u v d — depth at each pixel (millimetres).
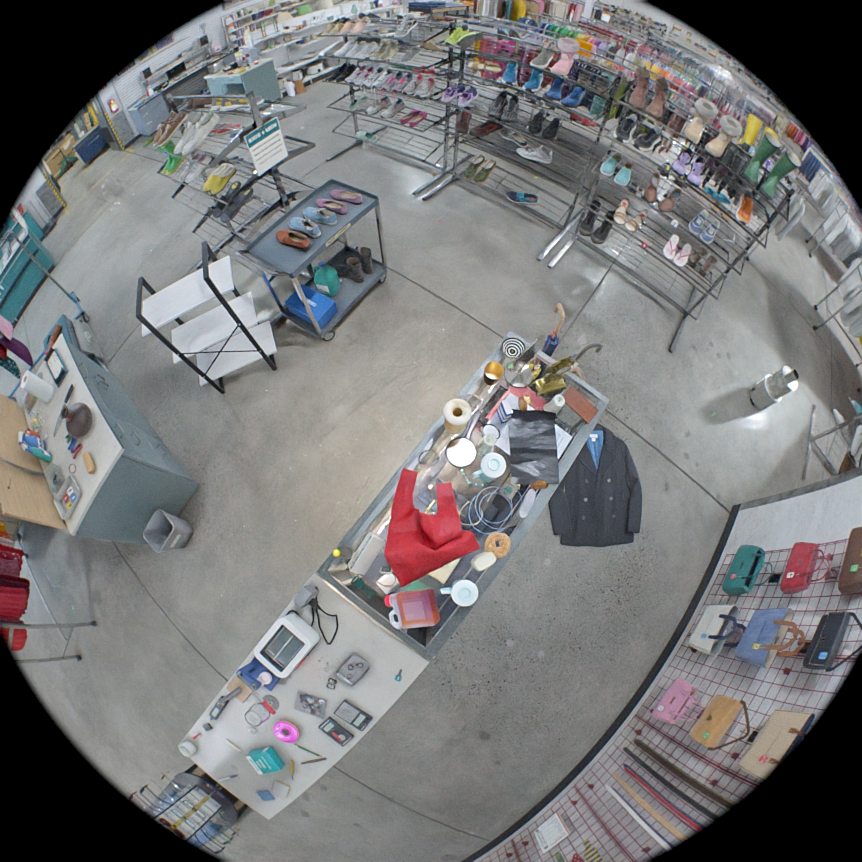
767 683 993
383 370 2548
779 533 1617
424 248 2884
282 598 2092
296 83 3783
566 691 1943
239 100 1416
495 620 2089
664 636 2034
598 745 1770
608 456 2376
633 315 2753
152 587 2048
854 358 2878
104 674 1765
